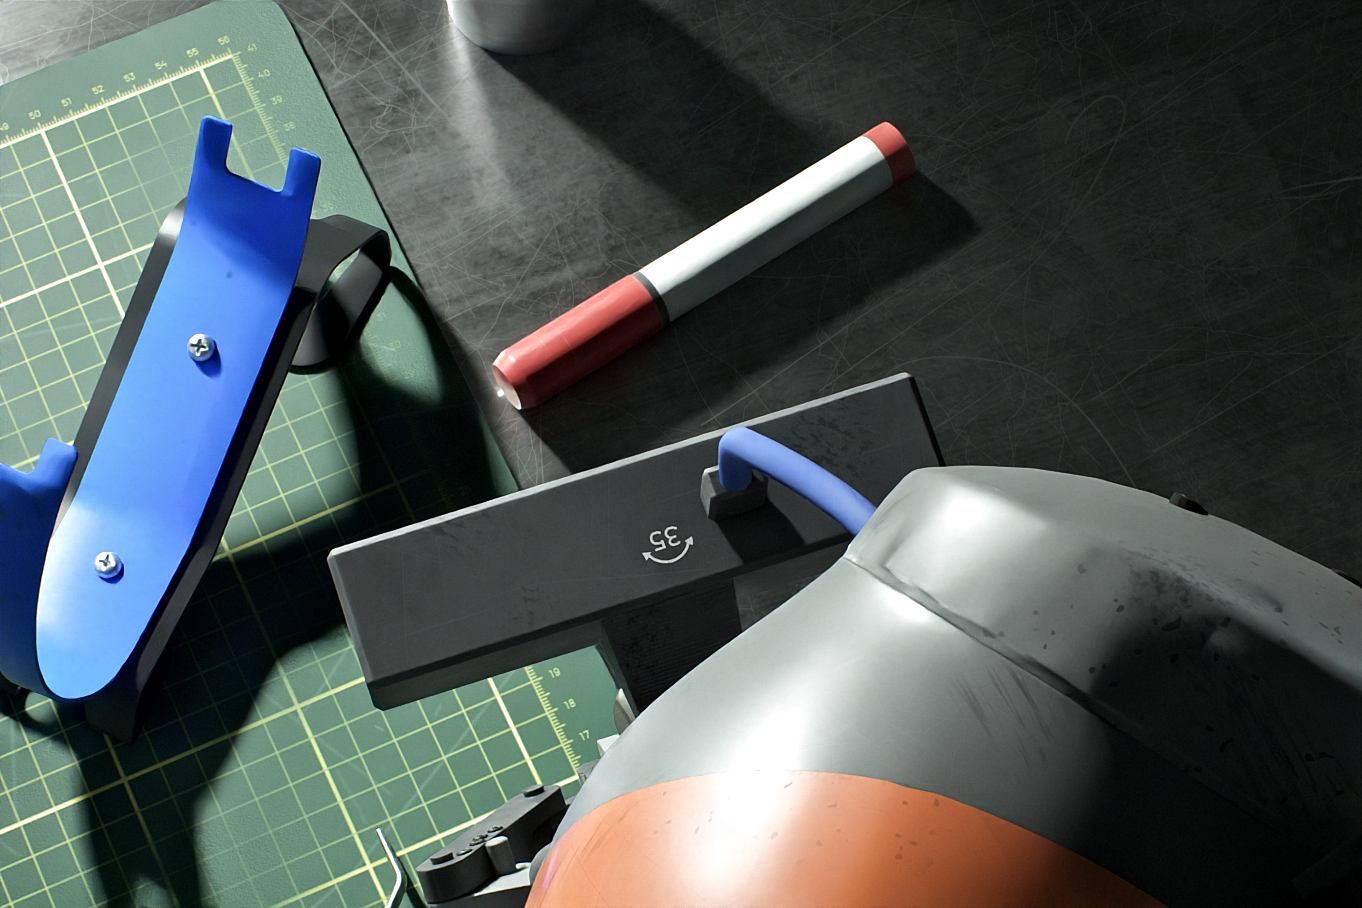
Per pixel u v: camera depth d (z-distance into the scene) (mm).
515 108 1003
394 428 955
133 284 975
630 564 684
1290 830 477
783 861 464
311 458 951
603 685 921
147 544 919
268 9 1015
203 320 925
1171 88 1005
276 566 937
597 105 1003
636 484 688
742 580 691
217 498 921
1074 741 473
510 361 947
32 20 1018
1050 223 985
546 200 990
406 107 1004
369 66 1010
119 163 993
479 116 1002
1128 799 470
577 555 684
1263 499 947
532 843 761
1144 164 994
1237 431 956
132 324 930
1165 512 499
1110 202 988
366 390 960
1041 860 463
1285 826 477
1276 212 987
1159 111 1002
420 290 974
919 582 494
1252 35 1013
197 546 920
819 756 475
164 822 905
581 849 495
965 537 493
